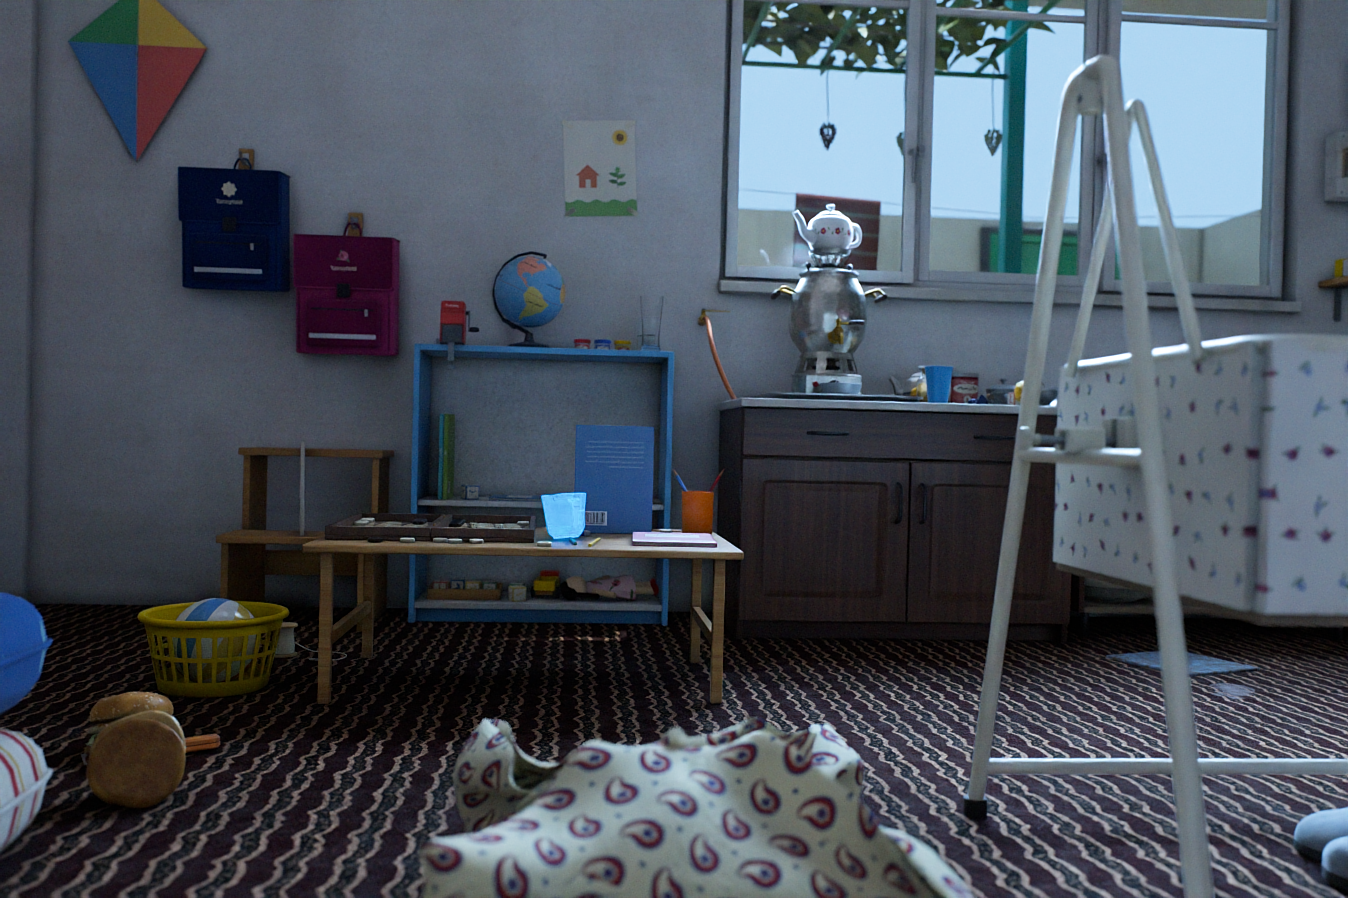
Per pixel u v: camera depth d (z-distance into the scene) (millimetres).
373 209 3343
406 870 1342
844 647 2894
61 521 3281
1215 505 1140
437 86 3353
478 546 2160
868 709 2220
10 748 1334
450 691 2286
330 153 3330
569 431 3387
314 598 3343
